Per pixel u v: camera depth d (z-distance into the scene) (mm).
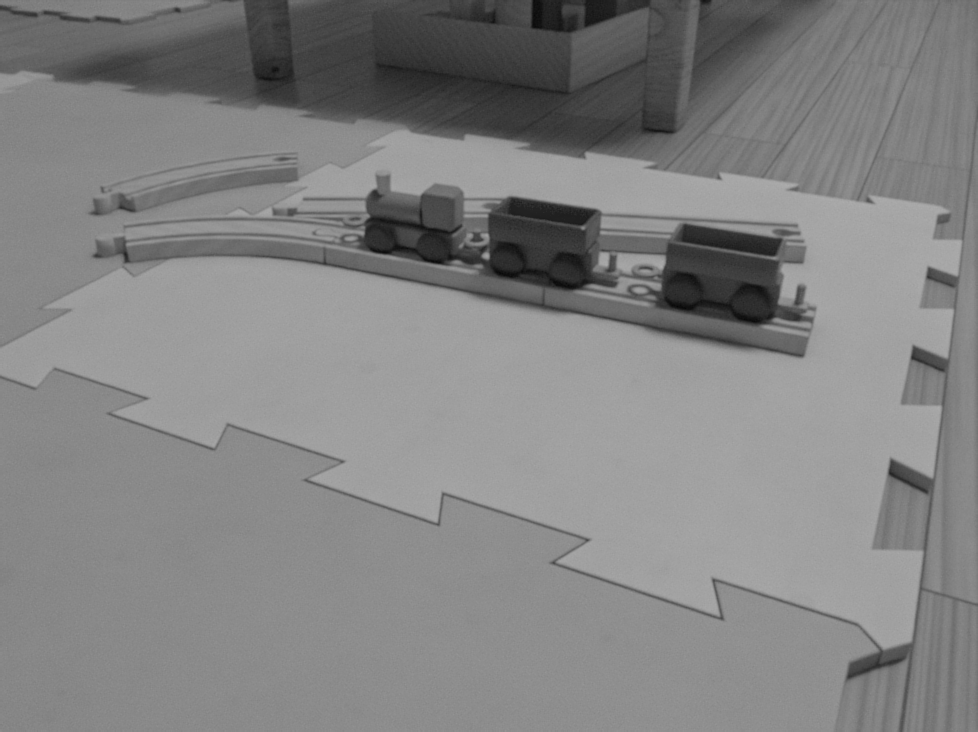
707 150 799
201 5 1407
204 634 312
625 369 464
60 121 849
